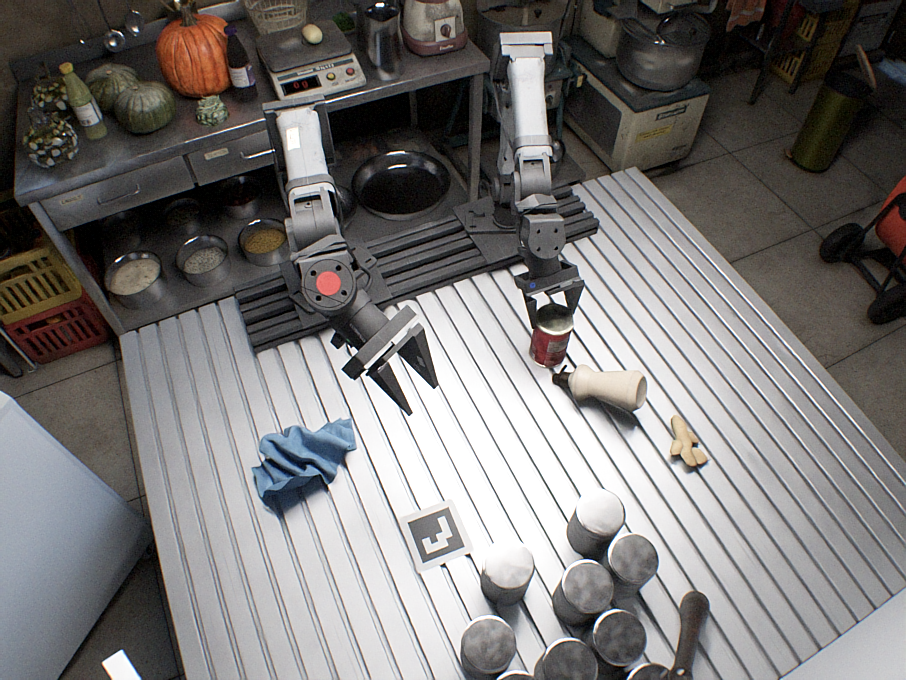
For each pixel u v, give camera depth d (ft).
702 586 3.145
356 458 3.575
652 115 8.457
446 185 8.286
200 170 5.975
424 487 3.475
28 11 5.968
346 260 2.248
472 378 3.904
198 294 7.341
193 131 5.742
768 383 3.891
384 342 2.460
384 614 3.065
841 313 8.045
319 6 7.240
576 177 8.714
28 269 6.734
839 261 8.618
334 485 3.475
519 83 3.317
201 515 3.394
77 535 4.878
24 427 4.037
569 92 9.551
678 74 8.017
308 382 3.876
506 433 3.679
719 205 9.267
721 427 3.704
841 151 10.186
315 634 3.000
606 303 4.269
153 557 6.083
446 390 3.851
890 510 3.370
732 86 11.277
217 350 4.012
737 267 8.511
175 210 7.966
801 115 10.788
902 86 11.587
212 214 8.164
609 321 4.227
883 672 1.784
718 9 10.352
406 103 9.158
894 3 11.052
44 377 7.344
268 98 6.055
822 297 8.208
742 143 10.215
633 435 3.673
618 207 4.845
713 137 10.290
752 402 3.808
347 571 3.191
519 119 3.324
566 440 3.653
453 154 9.531
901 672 1.652
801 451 3.604
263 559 3.221
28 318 6.823
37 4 5.962
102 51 6.616
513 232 4.431
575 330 4.132
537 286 3.477
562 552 3.260
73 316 7.162
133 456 6.746
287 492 3.446
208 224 8.051
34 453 4.191
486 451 3.609
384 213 7.870
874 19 11.173
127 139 5.687
